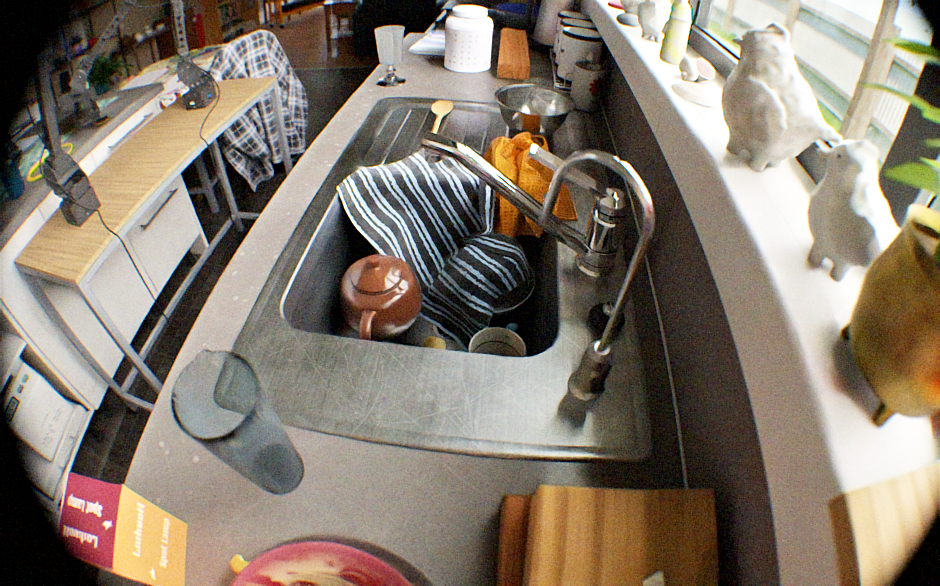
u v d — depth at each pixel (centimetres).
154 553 25.2
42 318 84.4
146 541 24.7
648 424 45.4
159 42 336.2
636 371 50.3
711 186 36.4
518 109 93.3
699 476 38.2
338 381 47.0
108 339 118.5
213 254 190.0
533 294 78.6
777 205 32.7
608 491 31.8
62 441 90.1
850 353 21.7
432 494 39.3
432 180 74.7
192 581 28.4
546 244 74.7
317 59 390.5
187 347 47.8
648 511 30.5
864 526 12.6
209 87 124.4
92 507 21.8
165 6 311.0
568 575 26.9
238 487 36.8
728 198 33.2
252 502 36.0
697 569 26.7
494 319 77.1
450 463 41.8
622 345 53.1
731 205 32.6
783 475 21.9
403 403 45.9
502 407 46.4
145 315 141.6
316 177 74.8
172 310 150.2
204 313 51.9
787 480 21.3
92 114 97.9
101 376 108.3
